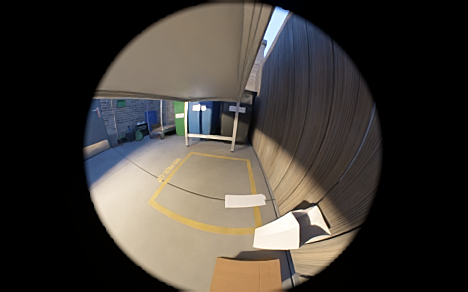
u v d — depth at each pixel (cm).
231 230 28.0
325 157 15.7
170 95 46.5
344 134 7.7
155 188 37.9
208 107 115.0
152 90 23.6
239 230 28.2
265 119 89.8
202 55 10.8
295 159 35.5
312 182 20.0
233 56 12.2
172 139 138.7
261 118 105.7
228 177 71.3
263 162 85.8
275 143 63.1
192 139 145.2
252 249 16.9
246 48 6.9
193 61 12.8
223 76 27.4
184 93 51.1
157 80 16.4
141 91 17.9
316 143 20.9
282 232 12.0
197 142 137.5
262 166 93.1
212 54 11.0
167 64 9.8
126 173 30.6
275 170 57.0
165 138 140.3
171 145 112.7
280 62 33.8
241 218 36.1
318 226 6.9
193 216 31.8
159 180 46.5
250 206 44.7
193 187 53.4
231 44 7.4
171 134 170.9
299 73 20.9
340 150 9.3
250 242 20.9
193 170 71.6
